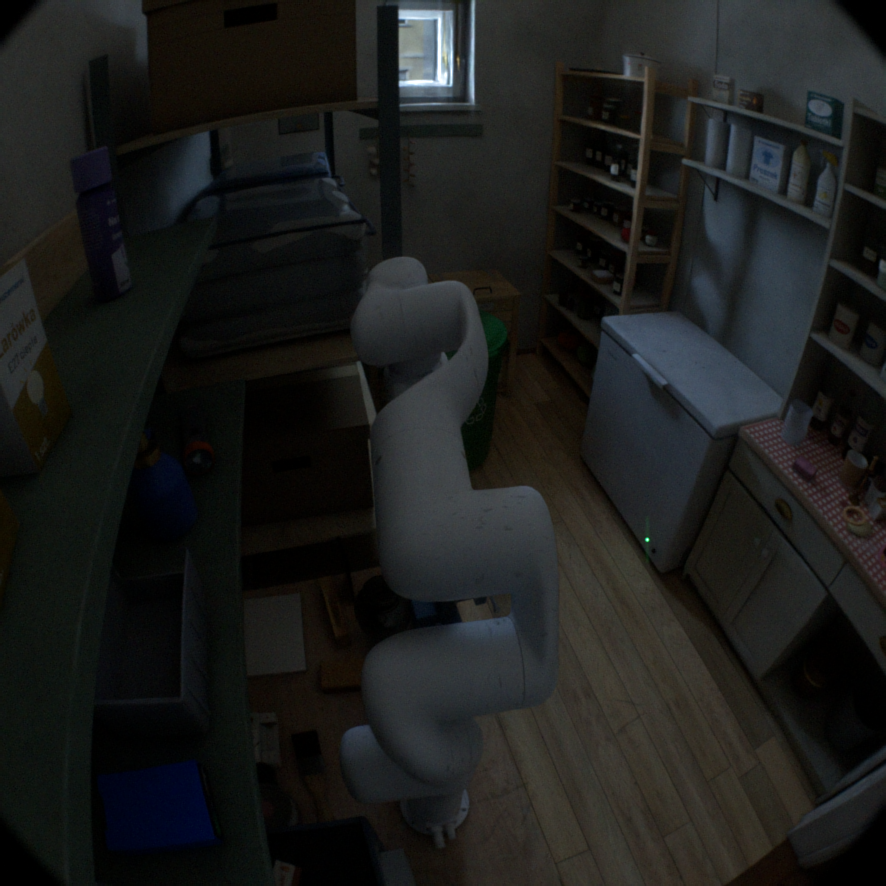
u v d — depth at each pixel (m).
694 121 2.068
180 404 0.797
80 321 0.412
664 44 2.073
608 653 1.939
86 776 0.131
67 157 0.517
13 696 0.135
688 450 1.909
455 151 2.853
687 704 1.709
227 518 0.603
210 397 0.812
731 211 2.055
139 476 0.525
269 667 0.985
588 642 1.989
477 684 0.390
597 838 1.329
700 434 1.821
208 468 0.665
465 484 0.423
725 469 1.875
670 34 1.996
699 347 2.188
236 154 2.496
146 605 0.488
